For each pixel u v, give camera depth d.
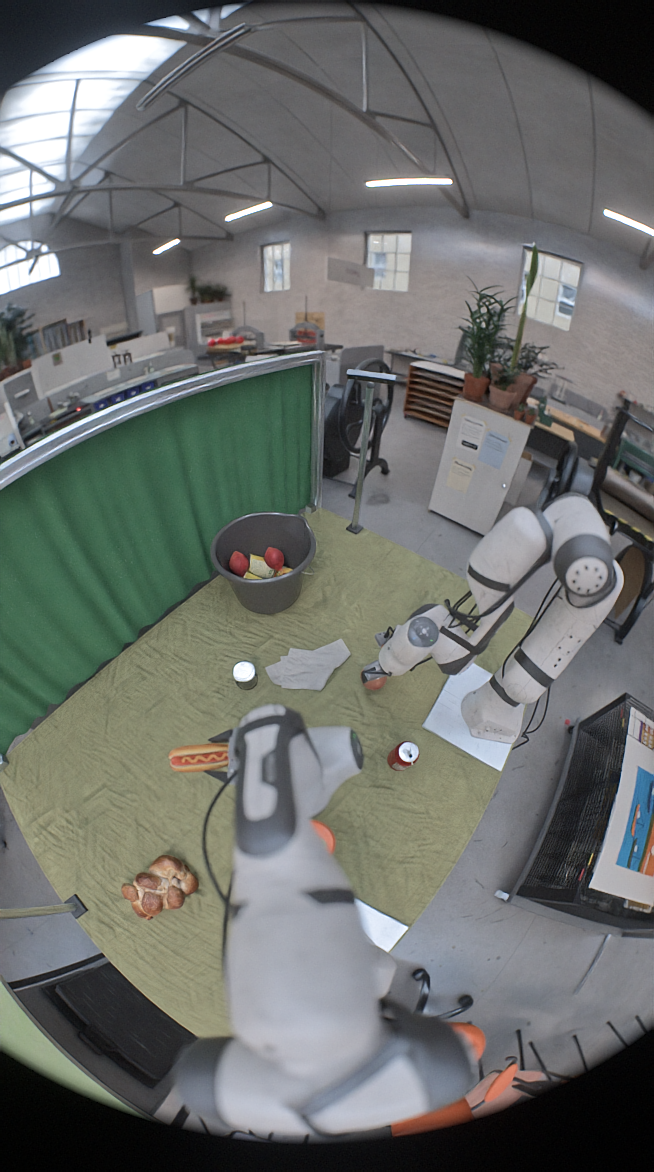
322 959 0.098
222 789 0.382
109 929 0.359
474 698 0.806
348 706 0.890
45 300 5.702
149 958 0.324
